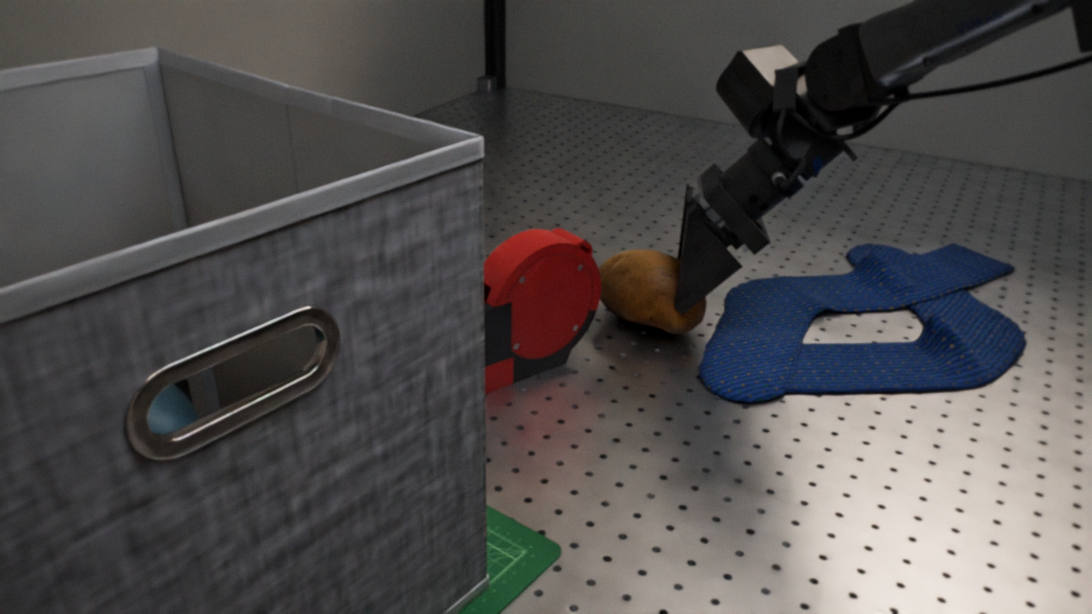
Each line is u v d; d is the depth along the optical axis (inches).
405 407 17.68
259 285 13.94
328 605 17.71
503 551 23.60
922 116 54.61
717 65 59.54
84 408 12.25
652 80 62.20
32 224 22.18
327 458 16.37
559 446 27.91
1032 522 25.24
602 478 26.55
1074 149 51.35
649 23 60.66
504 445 28.16
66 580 12.87
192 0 42.75
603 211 45.75
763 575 23.17
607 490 26.07
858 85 28.39
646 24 60.79
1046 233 44.46
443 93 63.11
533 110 62.56
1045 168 52.47
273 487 15.53
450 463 19.49
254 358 25.83
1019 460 27.81
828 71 29.22
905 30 26.38
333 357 15.61
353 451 16.87
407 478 18.44
